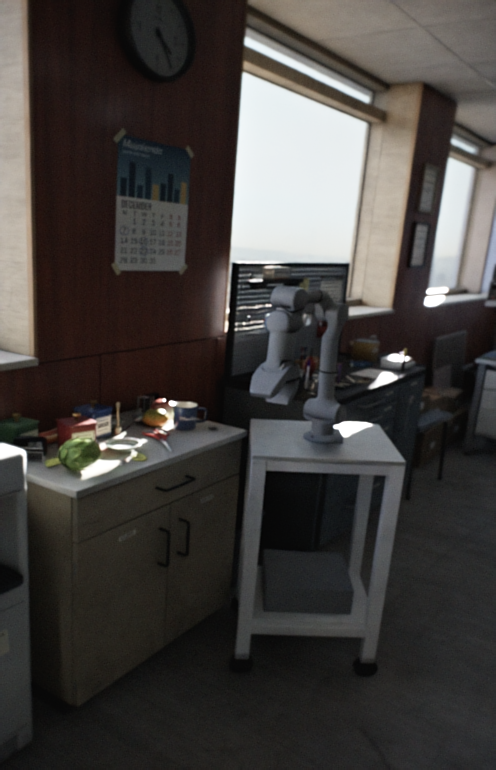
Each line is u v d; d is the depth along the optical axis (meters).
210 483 1.957
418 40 2.879
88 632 1.654
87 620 1.640
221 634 2.135
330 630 1.904
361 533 2.176
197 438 1.932
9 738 1.552
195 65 2.117
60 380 1.955
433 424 3.383
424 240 4.103
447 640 2.170
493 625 2.272
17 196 1.756
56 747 1.632
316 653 2.063
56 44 1.688
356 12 2.576
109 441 1.807
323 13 2.608
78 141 1.813
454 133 4.884
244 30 2.269
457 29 2.709
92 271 1.961
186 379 2.456
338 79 3.632
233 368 2.599
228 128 2.323
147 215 2.090
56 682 1.713
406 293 4.082
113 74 1.858
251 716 1.775
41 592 1.667
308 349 3.078
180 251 2.260
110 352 2.119
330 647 2.098
